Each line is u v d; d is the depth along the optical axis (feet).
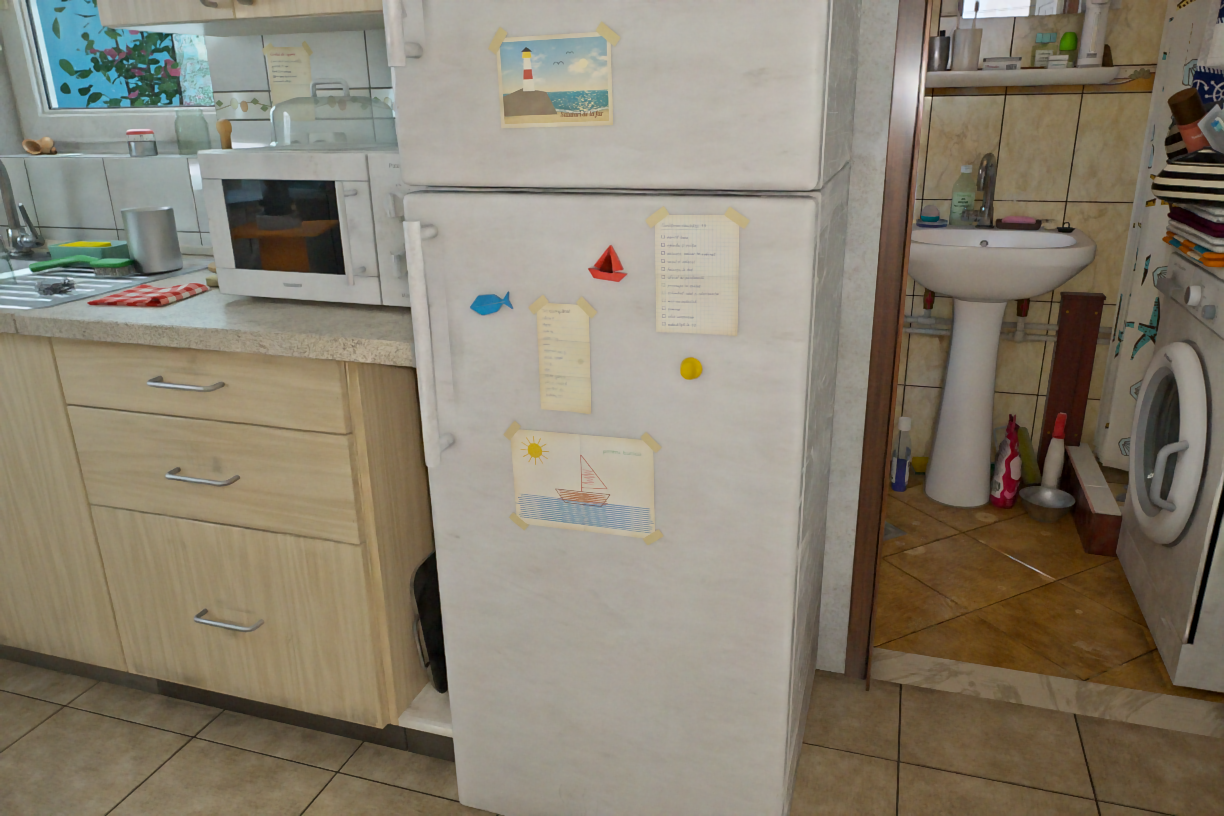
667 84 3.403
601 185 3.620
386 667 5.254
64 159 7.031
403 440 5.145
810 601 5.042
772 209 3.429
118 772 5.511
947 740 5.651
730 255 3.532
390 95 5.992
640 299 3.714
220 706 6.061
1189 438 5.811
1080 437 9.096
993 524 8.461
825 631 6.260
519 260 3.829
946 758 5.498
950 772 5.384
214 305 5.129
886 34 4.953
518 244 3.807
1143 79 8.092
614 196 3.633
